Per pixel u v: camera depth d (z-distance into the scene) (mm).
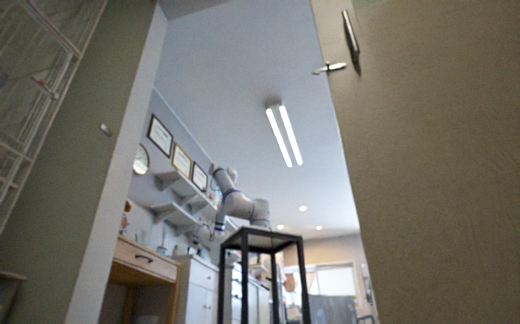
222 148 3907
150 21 1755
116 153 1264
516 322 585
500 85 850
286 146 3816
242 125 3526
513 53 892
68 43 1243
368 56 1053
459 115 839
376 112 923
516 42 908
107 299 1964
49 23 1168
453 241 684
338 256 6622
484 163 753
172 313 1968
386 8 1155
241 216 2163
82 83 1629
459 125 823
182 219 2822
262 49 2650
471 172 750
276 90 3069
